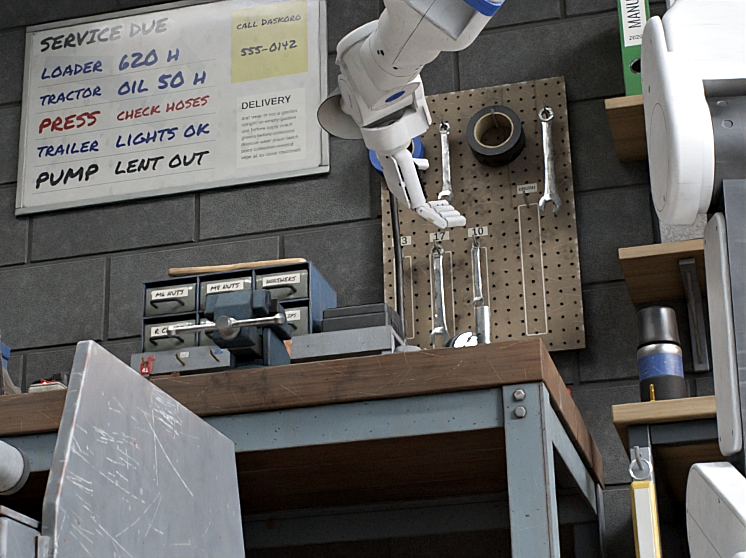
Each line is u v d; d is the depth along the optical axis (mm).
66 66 3535
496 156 3102
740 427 1684
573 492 2853
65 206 3402
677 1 1839
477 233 3110
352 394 2270
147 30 3510
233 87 3398
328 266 3200
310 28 3398
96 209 3394
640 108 2880
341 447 2527
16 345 3329
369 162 3259
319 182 3272
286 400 2294
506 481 2785
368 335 2673
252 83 3388
